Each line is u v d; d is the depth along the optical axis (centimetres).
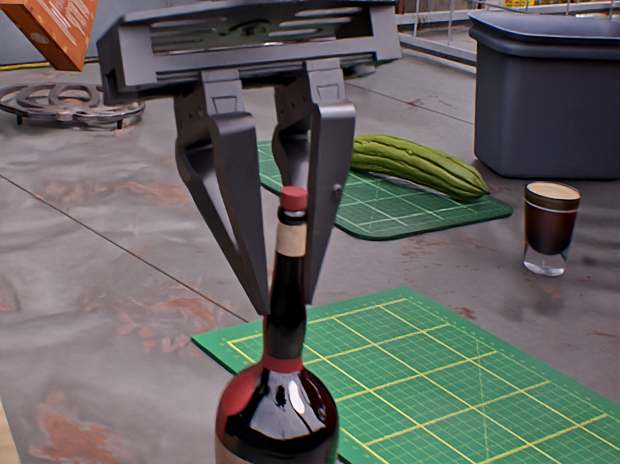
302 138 55.4
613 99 124.6
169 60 48.8
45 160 117.0
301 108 52.6
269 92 155.7
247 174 49.4
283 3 49.9
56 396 70.3
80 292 85.8
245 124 49.0
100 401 70.2
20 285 86.1
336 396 72.8
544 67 121.7
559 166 125.4
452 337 83.0
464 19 221.0
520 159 124.2
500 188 121.4
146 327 80.9
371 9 53.8
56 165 115.7
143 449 65.3
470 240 104.6
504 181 124.1
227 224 51.6
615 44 121.7
